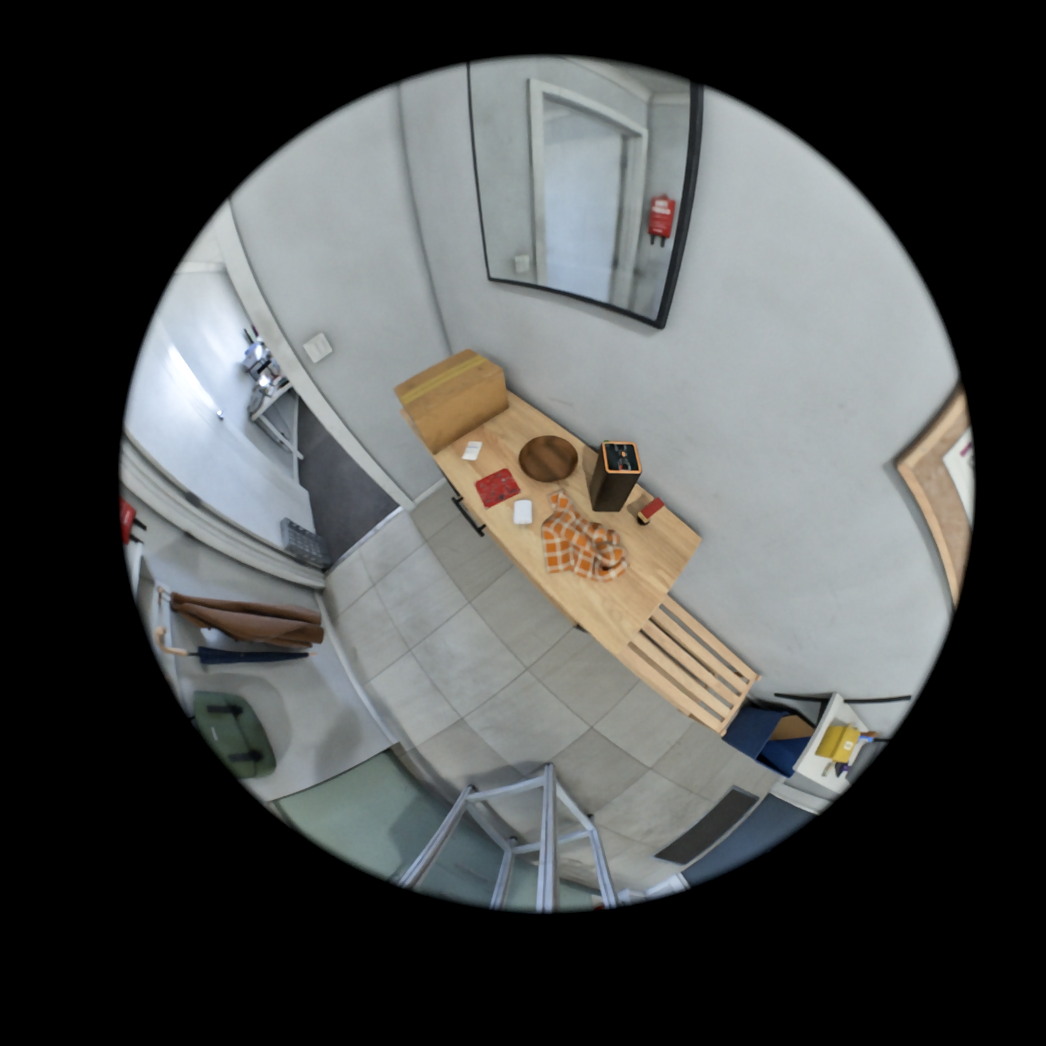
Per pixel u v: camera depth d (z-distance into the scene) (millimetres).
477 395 607
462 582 1207
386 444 1030
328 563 1183
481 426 687
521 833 403
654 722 784
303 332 460
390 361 797
